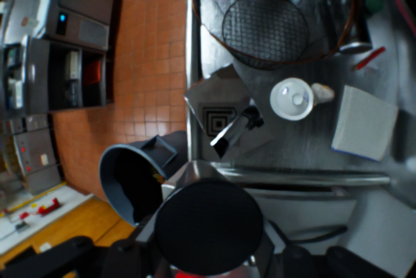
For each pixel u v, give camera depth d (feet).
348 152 1.159
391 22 0.648
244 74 1.355
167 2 3.978
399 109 0.848
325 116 1.208
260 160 1.495
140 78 4.883
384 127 0.945
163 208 0.198
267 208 1.330
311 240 1.166
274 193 1.540
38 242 3.357
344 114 1.103
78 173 7.599
